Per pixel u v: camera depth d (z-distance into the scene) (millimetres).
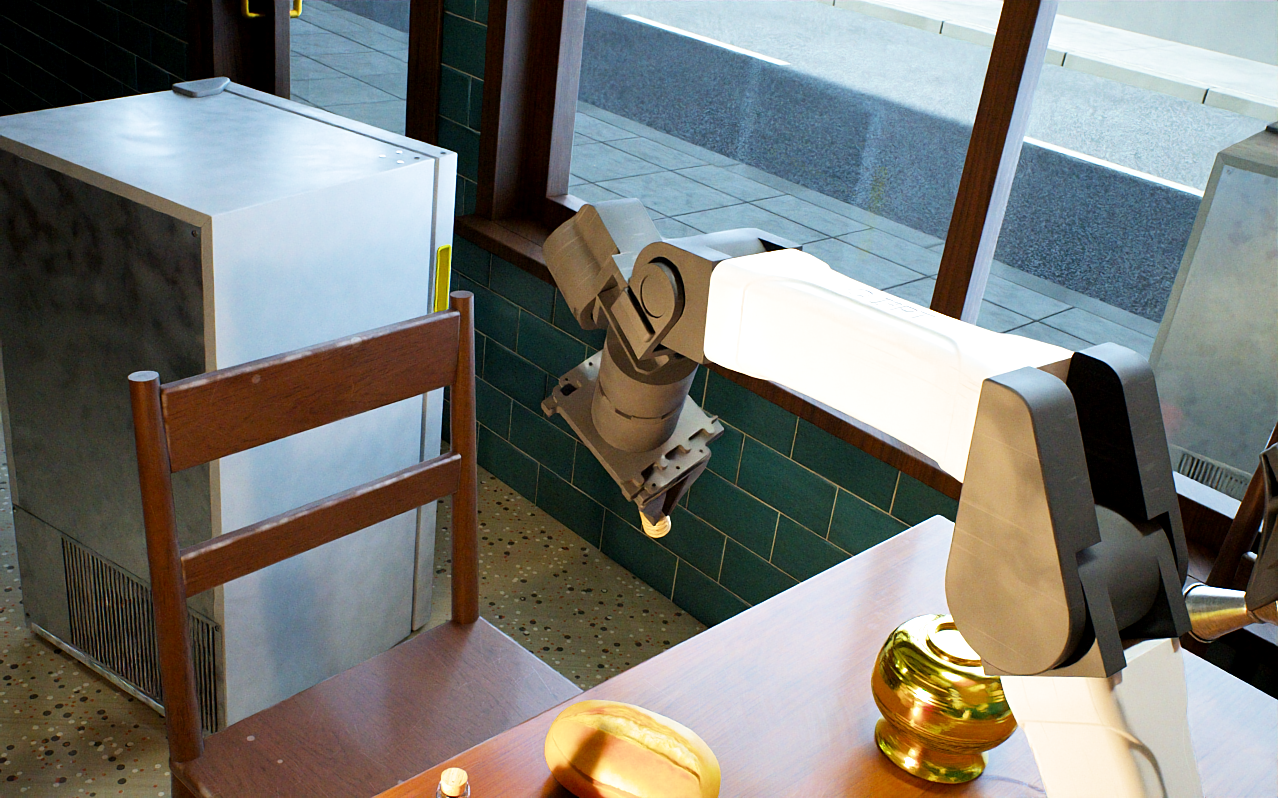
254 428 1217
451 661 1448
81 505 1879
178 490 1730
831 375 615
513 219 2543
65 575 1968
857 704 1006
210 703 1861
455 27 2463
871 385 596
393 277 1830
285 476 1778
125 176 1597
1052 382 520
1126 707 523
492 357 2629
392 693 1388
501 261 2530
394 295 1846
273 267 1622
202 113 1885
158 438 1136
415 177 1796
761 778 918
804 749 951
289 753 1289
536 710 1390
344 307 1762
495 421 2674
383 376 1315
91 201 1627
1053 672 534
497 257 2537
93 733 1919
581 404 834
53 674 2024
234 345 1610
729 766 926
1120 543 537
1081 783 545
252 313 1618
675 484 842
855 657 1060
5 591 2194
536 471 2611
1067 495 512
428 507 2107
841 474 2011
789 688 1014
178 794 1283
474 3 2406
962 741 900
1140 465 544
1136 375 548
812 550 2095
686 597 2356
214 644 1894
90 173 1609
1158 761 530
